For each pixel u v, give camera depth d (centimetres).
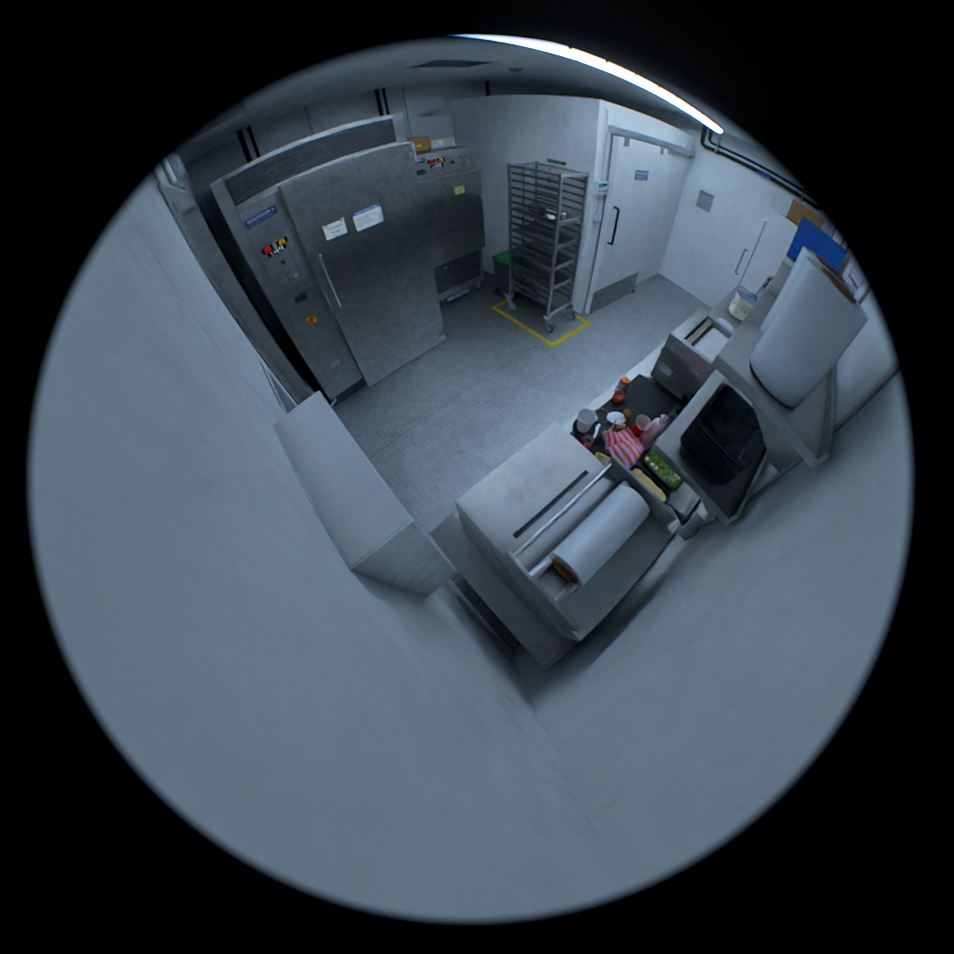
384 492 34.8
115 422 7.5
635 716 36.6
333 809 5.8
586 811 22.2
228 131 69.2
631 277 304.3
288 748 7.0
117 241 8.0
